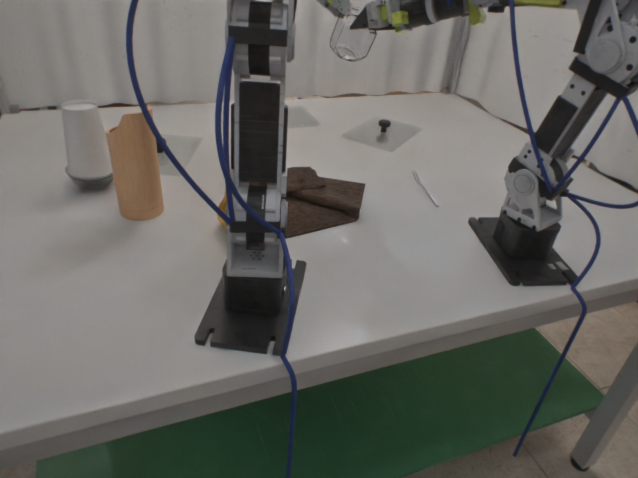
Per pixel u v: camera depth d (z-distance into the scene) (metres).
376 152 1.274
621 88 0.690
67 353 0.645
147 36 1.349
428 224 0.992
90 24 1.279
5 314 0.694
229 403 0.678
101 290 0.750
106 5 1.276
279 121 0.635
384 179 1.147
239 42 0.561
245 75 0.617
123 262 0.811
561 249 0.954
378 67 1.633
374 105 1.590
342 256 0.875
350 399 1.264
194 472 1.072
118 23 1.296
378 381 1.321
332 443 1.156
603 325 1.952
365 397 1.273
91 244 0.845
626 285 0.894
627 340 1.891
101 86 1.366
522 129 2.647
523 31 1.447
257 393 0.689
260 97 0.624
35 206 0.930
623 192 1.191
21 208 0.921
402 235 0.950
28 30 1.243
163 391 0.607
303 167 1.078
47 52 1.280
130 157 0.848
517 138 1.442
